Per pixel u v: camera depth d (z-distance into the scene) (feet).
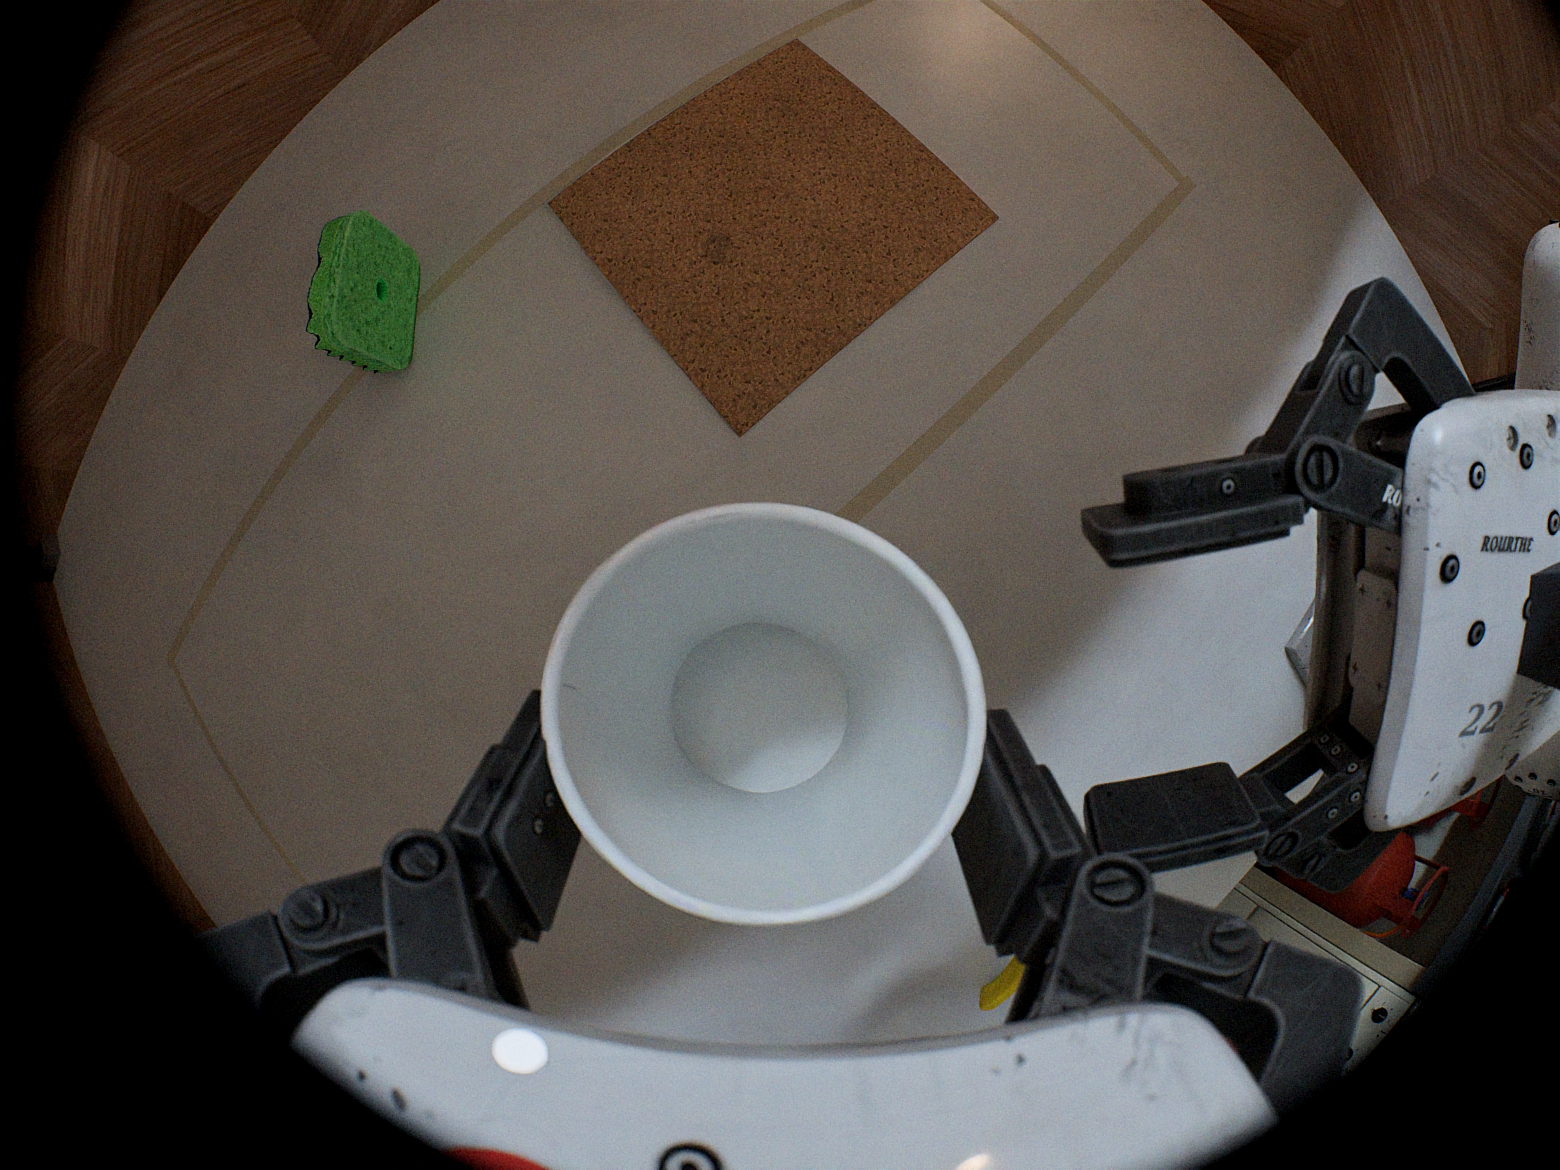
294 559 1.099
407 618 1.125
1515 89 0.745
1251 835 0.253
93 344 0.855
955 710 0.329
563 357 1.266
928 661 0.367
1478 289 1.367
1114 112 1.535
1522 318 0.391
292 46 1.037
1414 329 0.259
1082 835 0.235
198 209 1.095
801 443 1.287
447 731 1.089
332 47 1.188
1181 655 1.287
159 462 1.048
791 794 0.487
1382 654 0.260
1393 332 0.266
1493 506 0.196
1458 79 0.956
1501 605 0.185
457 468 1.200
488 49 1.387
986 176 1.440
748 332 1.301
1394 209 1.602
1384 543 0.282
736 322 1.302
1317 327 1.503
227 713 0.960
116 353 0.992
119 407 1.033
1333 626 0.351
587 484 1.228
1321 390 0.280
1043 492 1.319
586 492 1.225
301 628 1.069
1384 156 1.496
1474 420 0.209
